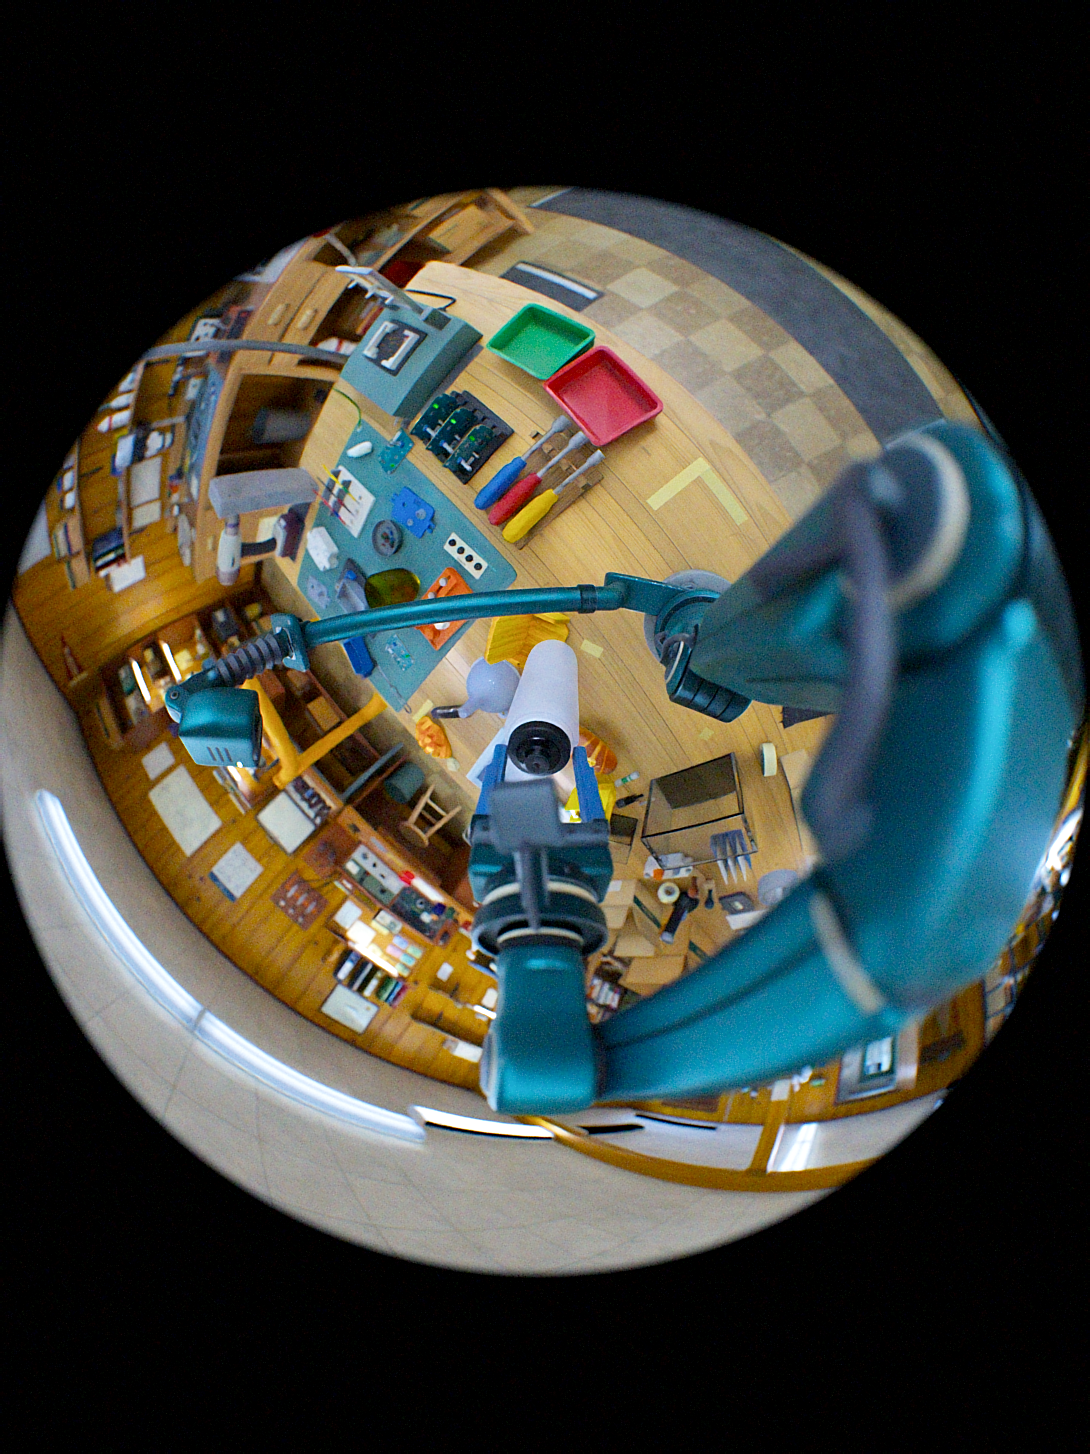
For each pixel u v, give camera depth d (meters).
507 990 0.099
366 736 2.645
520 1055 0.071
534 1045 0.076
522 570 0.448
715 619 0.142
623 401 0.249
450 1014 2.108
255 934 1.407
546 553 0.420
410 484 0.412
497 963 0.118
